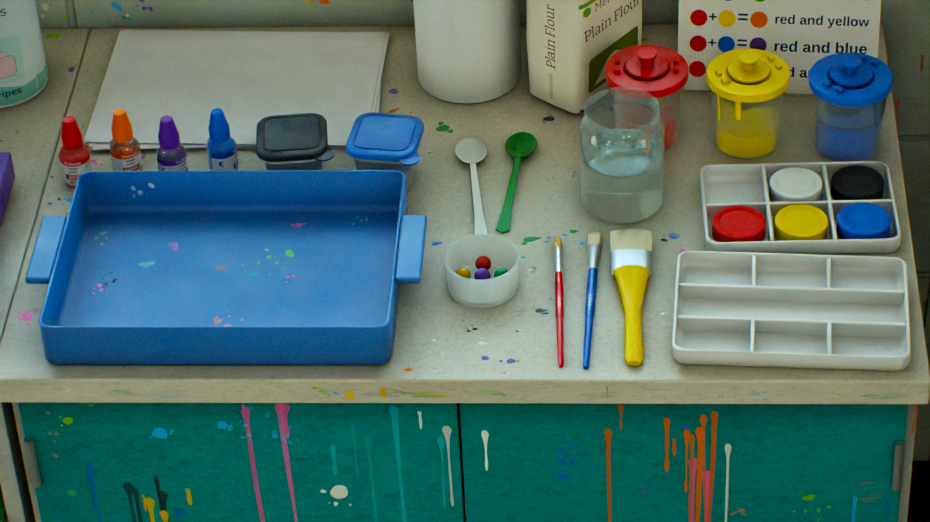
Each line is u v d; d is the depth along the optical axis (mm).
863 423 2479
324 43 2874
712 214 2610
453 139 2738
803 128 2730
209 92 2809
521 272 2561
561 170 2688
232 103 2791
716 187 2651
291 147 2640
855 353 2444
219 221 2638
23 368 2477
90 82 2845
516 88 2806
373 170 2617
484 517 2579
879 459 2507
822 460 2511
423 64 2786
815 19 2744
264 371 2460
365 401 2461
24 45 2782
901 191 2640
